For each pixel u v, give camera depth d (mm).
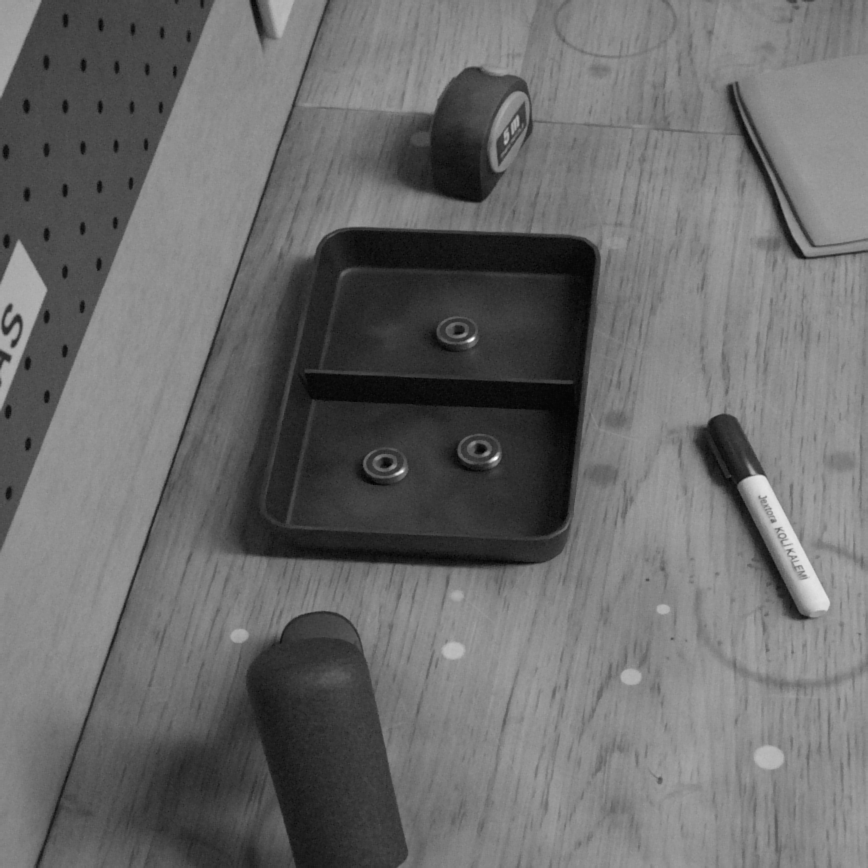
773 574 863
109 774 818
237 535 888
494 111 962
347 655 699
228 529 891
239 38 945
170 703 837
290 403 897
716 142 1026
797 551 854
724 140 1027
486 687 835
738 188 1006
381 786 713
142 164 753
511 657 844
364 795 706
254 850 794
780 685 830
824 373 930
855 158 999
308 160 1031
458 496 893
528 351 943
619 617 854
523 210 1003
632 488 895
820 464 898
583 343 932
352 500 894
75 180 682
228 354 953
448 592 865
